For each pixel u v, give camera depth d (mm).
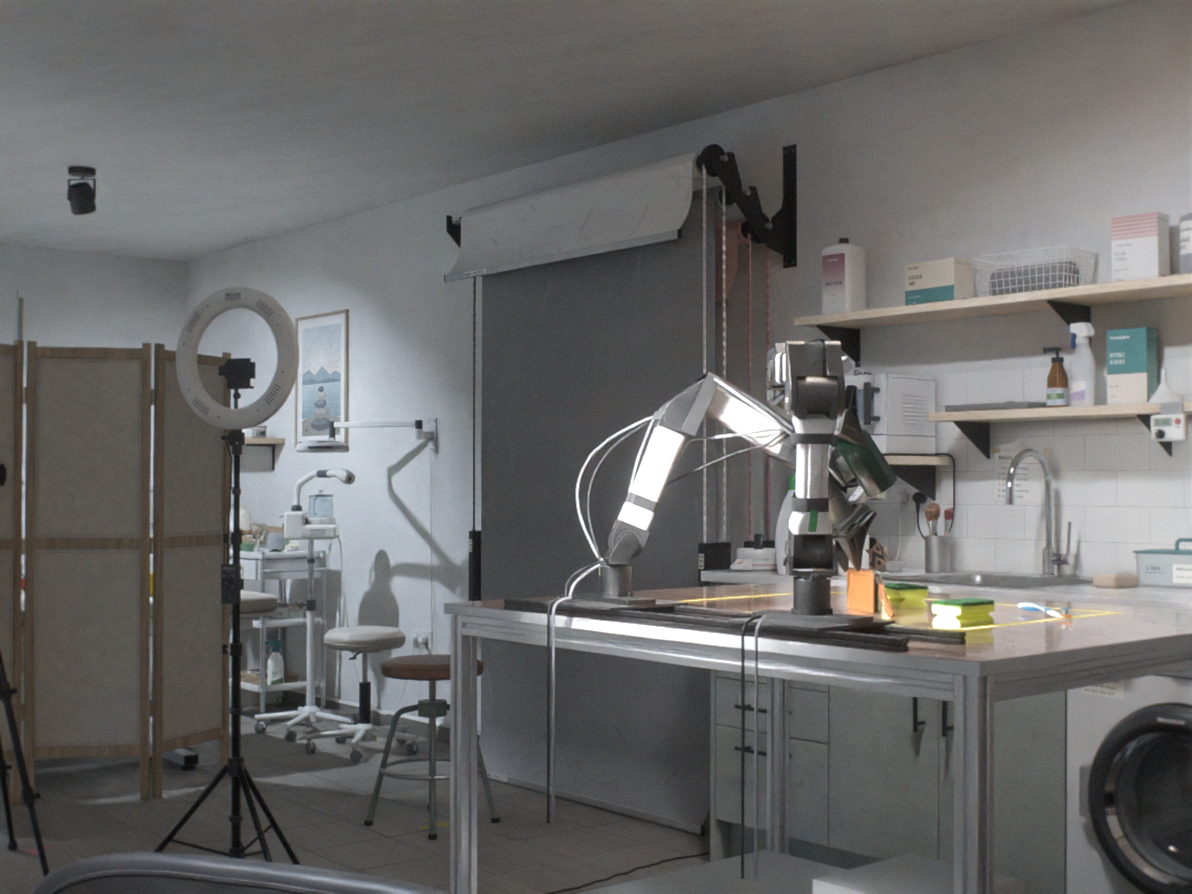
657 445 2808
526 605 2903
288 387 3865
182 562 5520
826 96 4873
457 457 6519
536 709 5623
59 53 4504
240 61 4609
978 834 2080
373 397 7082
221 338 8393
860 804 3970
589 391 5404
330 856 4531
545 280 5622
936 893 2630
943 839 3755
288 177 6380
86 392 5329
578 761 5408
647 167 5025
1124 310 4018
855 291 4599
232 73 4745
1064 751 3487
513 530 5753
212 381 5700
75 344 8360
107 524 5333
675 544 5033
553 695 2731
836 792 4036
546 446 5601
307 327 7583
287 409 7758
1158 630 2502
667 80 4839
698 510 4945
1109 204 4058
